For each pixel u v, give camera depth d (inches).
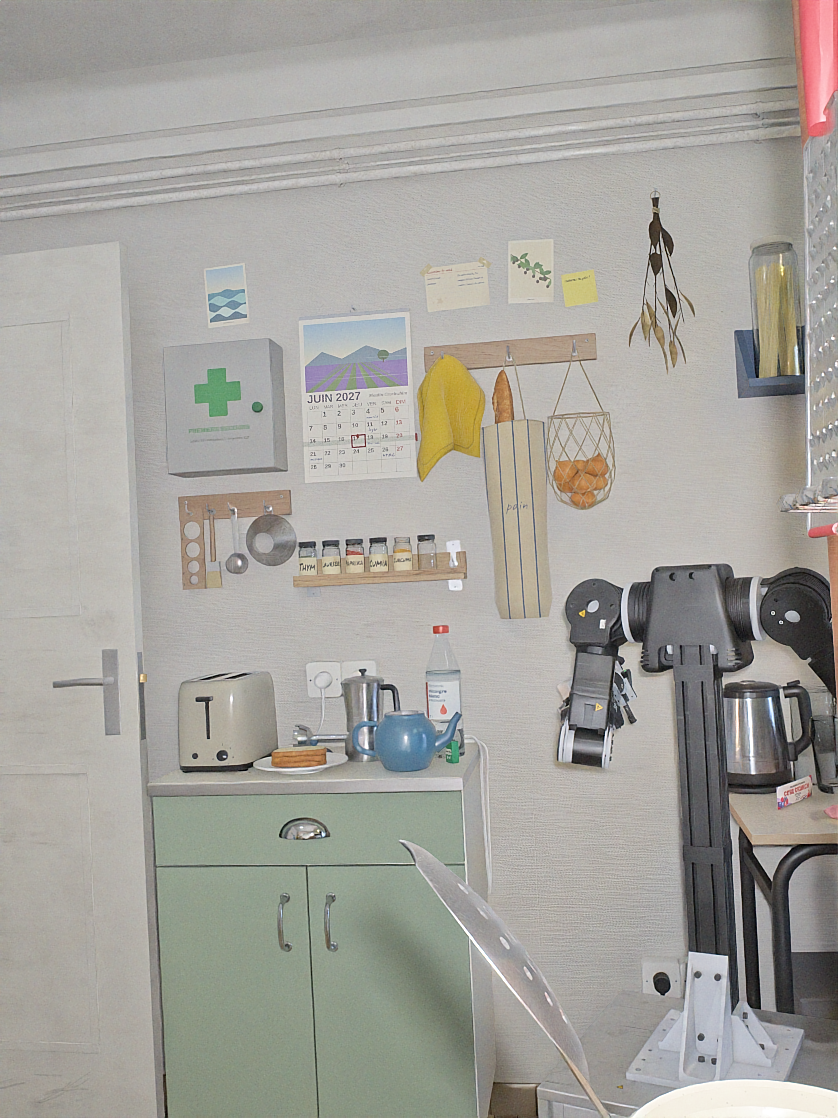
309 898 80.44
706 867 62.76
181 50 94.55
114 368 93.65
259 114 99.49
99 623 93.43
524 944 94.26
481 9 90.26
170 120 100.81
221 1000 81.31
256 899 81.06
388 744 81.22
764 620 60.67
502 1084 93.95
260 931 80.96
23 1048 93.83
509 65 95.86
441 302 96.63
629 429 93.87
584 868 93.62
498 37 94.28
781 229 92.27
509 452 91.41
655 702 93.01
